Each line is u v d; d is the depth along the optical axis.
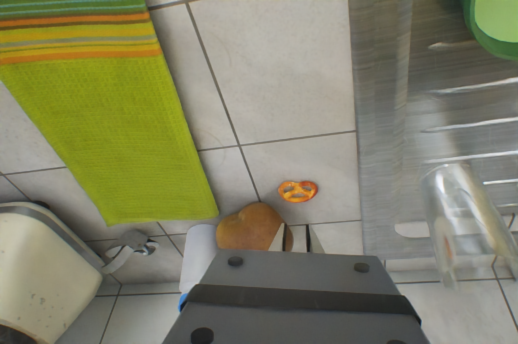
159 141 0.362
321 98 0.331
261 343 0.093
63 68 0.308
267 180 0.416
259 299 0.114
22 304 0.422
